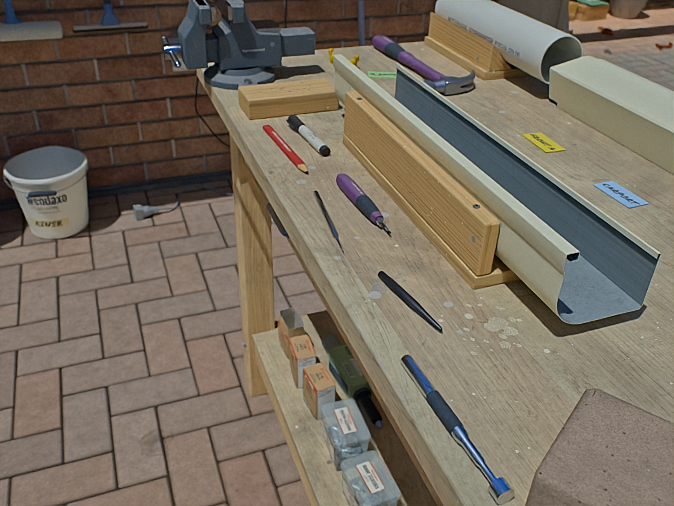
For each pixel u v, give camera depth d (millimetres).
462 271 722
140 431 1645
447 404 551
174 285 2159
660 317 677
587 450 465
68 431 1638
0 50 2238
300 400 1456
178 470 1551
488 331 650
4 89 2315
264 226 1478
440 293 700
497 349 628
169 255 2305
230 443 1623
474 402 569
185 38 1147
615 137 1053
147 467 1556
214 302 2094
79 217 2375
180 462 1570
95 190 2618
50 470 1541
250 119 1080
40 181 2196
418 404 565
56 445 1601
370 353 627
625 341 644
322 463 1315
